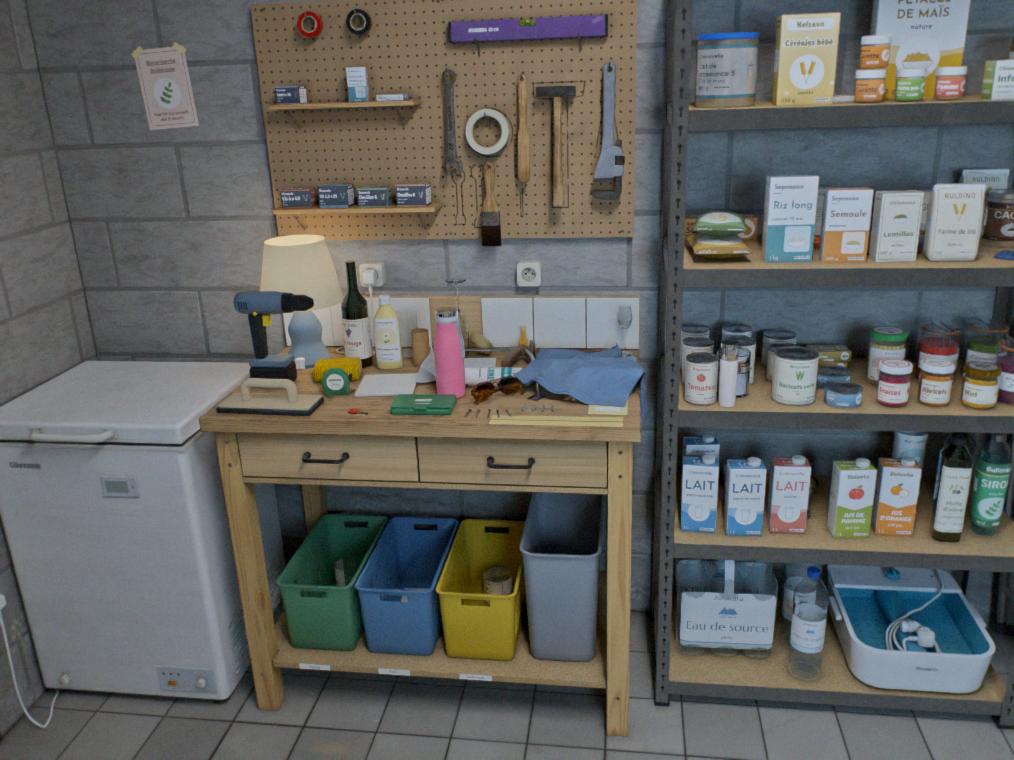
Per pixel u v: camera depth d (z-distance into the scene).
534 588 2.187
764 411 2.006
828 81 1.821
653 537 2.630
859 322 2.324
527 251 2.387
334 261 2.476
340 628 2.304
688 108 1.803
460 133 2.276
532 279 2.384
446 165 2.261
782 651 2.391
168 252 2.539
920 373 2.150
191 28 2.311
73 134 2.458
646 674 2.441
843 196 1.874
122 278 2.588
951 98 1.786
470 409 2.014
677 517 2.275
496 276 2.423
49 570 2.286
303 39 2.252
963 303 2.270
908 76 1.773
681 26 1.753
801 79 1.823
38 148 2.410
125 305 2.617
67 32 2.363
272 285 2.255
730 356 1.995
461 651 2.276
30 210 2.379
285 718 2.324
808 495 2.135
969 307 2.271
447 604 2.226
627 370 2.057
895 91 1.812
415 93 2.258
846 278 1.877
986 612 2.558
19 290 2.339
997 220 1.996
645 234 2.327
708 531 2.190
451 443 2.003
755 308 2.351
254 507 2.185
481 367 2.167
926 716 2.247
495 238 2.310
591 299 2.383
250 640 2.281
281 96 2.250
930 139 2.148
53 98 2.431
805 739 2.185
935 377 1.970
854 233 1.896
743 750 2.157
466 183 2.318
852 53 2.109
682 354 2.292
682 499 2.177
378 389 2.162
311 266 2.251
